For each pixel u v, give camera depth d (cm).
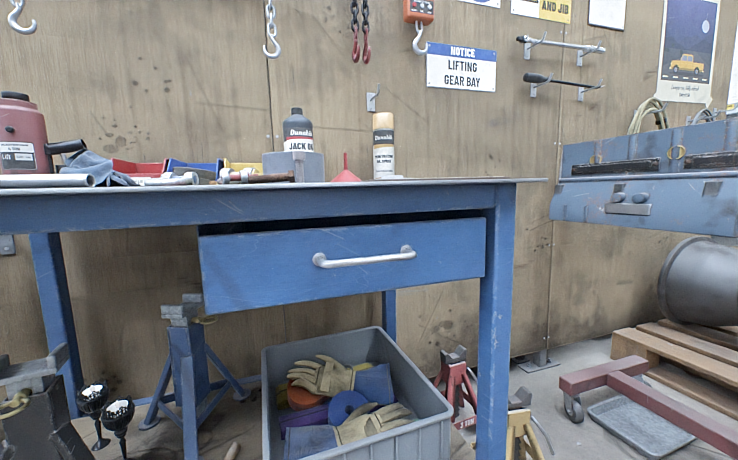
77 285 80.3
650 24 133.2
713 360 118.2
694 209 77.7
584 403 116.4
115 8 75.9
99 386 67.3
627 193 93.8
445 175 110.5
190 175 49.8
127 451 65.8
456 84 107.4
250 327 95.4
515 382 129.8
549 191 126.7
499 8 109.3
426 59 102.8
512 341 130.3
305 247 39.2
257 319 95.8
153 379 88.6
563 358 146.6
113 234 81.4
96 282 81.5
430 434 57.8
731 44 152.0
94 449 66.3
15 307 76.8
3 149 57.4
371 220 89.3
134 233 82.8
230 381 78.4
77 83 75.3
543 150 123.1
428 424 56.6
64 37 73.6
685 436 99.8
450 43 105.0
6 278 75.6
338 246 40.5
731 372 110.6
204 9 81.7
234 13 84.0
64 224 31.2
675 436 99.9
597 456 93.7
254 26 85.9
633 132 128.8
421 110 104.6
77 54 74.7
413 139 105.0
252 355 96.7
